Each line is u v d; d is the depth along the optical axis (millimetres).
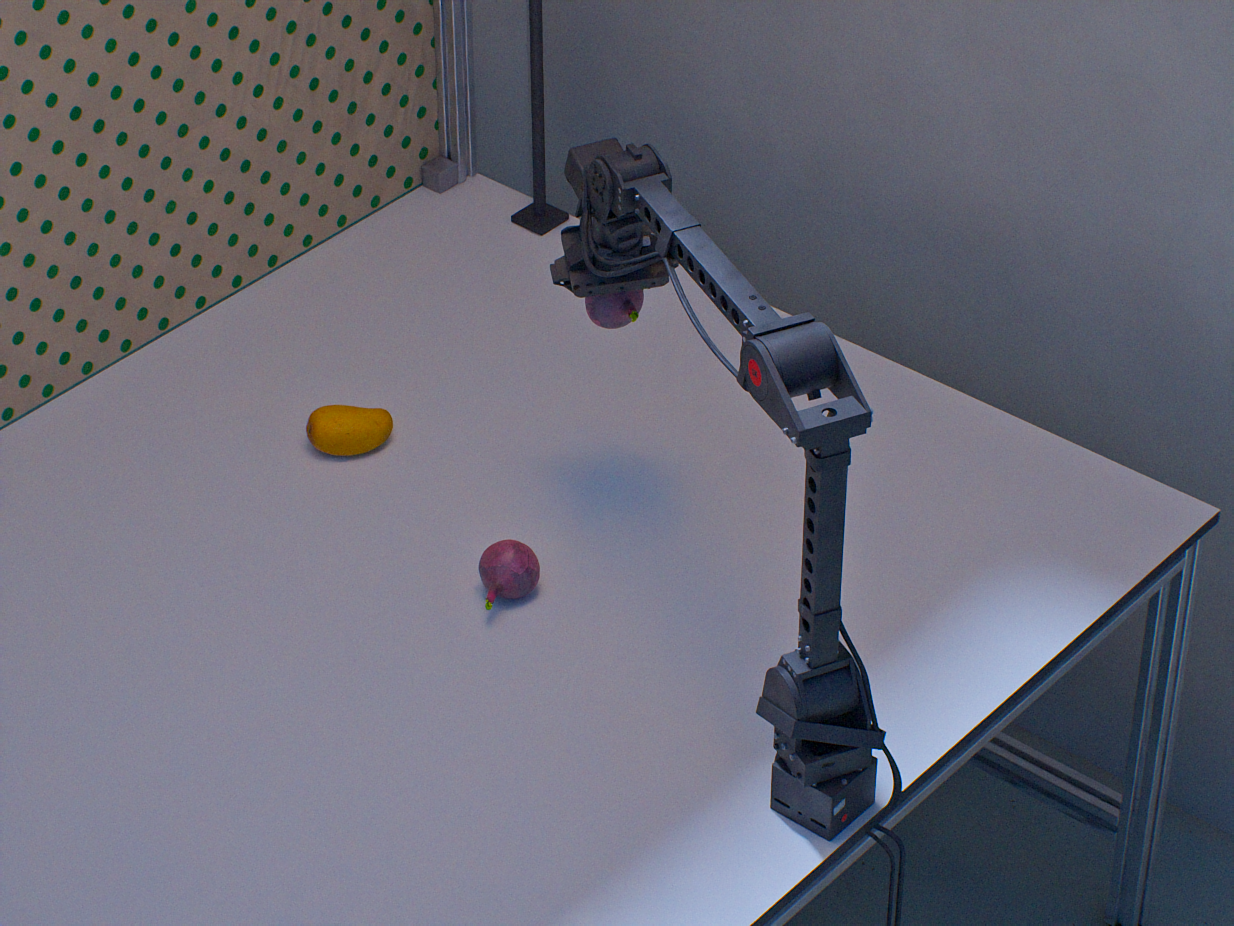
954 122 4061
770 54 4228
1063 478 3812
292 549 3700
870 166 4203
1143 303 3992
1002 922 4222
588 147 3441
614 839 3287
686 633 3569
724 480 3811
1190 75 3763
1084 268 4031
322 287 4171
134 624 3585
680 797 3341
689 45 4326
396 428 3903
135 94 3848
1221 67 3726
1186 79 3770
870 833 3275
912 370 4005
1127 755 4427
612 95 4484
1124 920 4164
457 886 3230
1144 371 4048
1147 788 4006
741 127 4336
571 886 3229
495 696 3479
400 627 3579
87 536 3722
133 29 3798
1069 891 4271
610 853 3270
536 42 4122
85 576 3659
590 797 3341
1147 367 4041
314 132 4152
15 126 3706
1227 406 3981
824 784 3261
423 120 4328
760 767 3380
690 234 3248
